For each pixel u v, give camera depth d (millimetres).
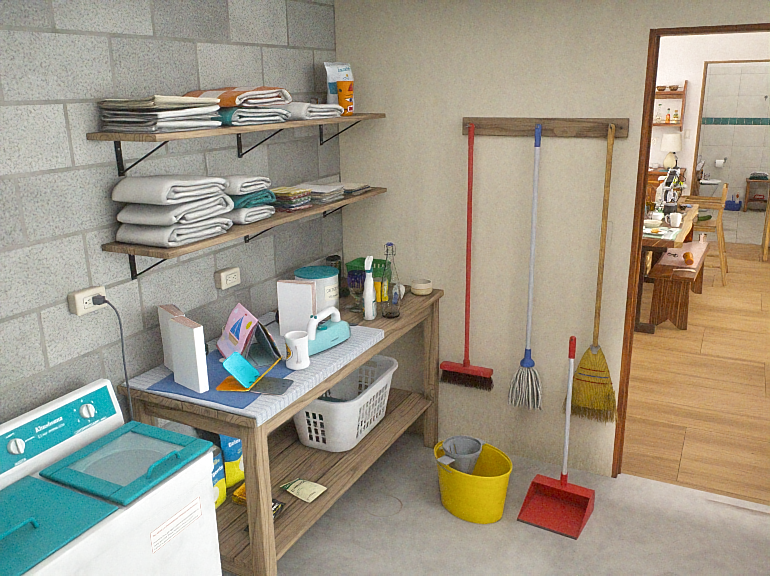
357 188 3214
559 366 3310
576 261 3140
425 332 3461
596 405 3171
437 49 3176
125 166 2323
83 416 2105
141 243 2220
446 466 2987
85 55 2133
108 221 2283
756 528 2939
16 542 1647
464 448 3166
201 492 2044
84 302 2175
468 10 3066
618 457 3296
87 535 1684
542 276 3231
